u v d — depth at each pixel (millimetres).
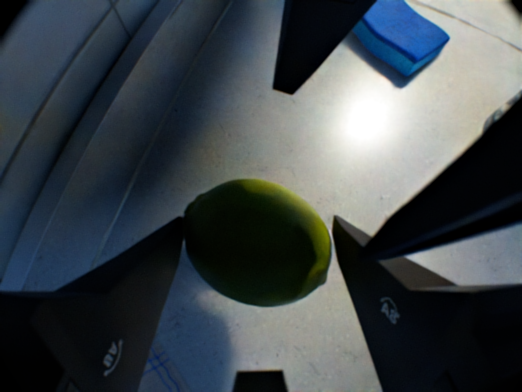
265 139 256
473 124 266
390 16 267
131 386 82
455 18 309
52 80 150
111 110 186
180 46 241
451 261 229
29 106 141
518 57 297
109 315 71
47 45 137
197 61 278
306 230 107
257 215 104
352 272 106
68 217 178
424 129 262
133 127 218
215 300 218
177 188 241
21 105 135
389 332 83
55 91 155
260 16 296
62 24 140
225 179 245
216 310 216
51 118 159
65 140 177
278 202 109
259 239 100
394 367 80
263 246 100
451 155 256
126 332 79
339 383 203
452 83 279
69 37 149
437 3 314
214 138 255
